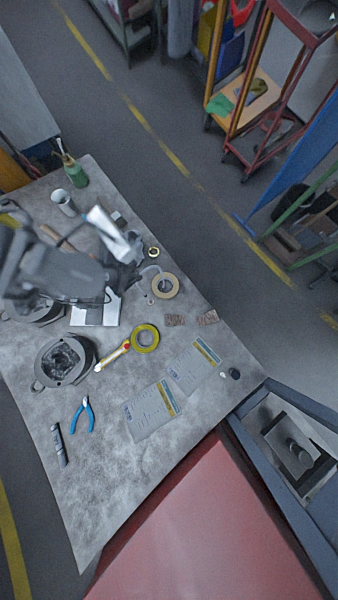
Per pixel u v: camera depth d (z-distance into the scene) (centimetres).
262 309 153.8
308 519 30.1
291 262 160.6
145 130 199.0
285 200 152.3
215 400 57.4
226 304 154.6
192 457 54.1
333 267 160.4
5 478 126.2
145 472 53.0
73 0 232.1
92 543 50.1
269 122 178.8
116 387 58.0
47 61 214.5
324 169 187.7
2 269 17.4
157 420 55.8
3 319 58.2
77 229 17.3
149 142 195.7
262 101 179.5
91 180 77.2
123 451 54.1
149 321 63.2
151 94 209.4
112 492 52.1
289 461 50.7
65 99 205.1
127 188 182.4
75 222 72.4
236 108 150.5
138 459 53.7
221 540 47.5
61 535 120.1
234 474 50.2
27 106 90.2
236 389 58.2
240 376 59.2
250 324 150.6
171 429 55.4
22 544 119.8
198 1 188.6
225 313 152.7
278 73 215.0
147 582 46.1
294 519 31.0
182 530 47.8
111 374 58.9
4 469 127.2
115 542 50.6
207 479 49.9
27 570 117.7
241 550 47.3
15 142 96.1
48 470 53.2
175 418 56.1
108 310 62.2
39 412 56.4
